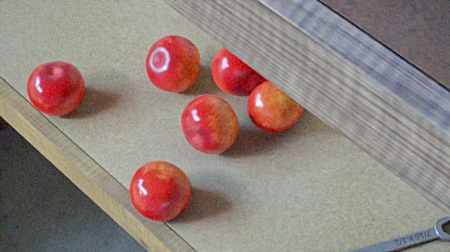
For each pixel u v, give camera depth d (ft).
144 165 3.145
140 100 3.453
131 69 3.530
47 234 6.665
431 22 1.339
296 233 3.136
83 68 3.544
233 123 3.216
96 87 3.494
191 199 3.224
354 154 3.288
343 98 1.369
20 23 3.677
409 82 1.284
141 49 3.579
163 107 3.432
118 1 3.712
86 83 3.506
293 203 3.197
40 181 6.901
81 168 3.309
